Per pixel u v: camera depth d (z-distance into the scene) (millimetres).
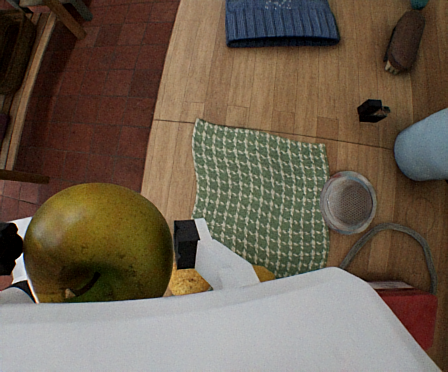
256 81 388
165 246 99
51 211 77
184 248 90
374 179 361
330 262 353
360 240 346
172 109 392
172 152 385
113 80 1382
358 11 391
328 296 61
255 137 375
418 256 343
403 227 340
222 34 401
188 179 379
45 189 1344
